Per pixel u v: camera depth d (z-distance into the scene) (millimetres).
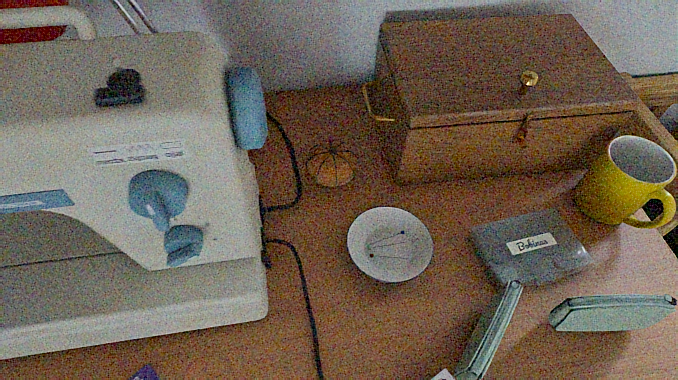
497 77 548
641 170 568
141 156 294
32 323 398
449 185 612
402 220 555
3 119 267
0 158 275
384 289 515
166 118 276
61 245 447
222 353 466
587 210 579
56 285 421
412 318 495
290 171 619
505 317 422
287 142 645
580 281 529
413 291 515
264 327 484
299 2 603
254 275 433
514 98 525
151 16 583
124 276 428
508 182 619
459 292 516
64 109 274
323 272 526
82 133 272
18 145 269
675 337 491
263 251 459
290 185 604
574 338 487
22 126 266
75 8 316
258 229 473
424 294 513
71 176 299
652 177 554
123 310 408
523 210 590
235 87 312
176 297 417
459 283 523
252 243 421
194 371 454
